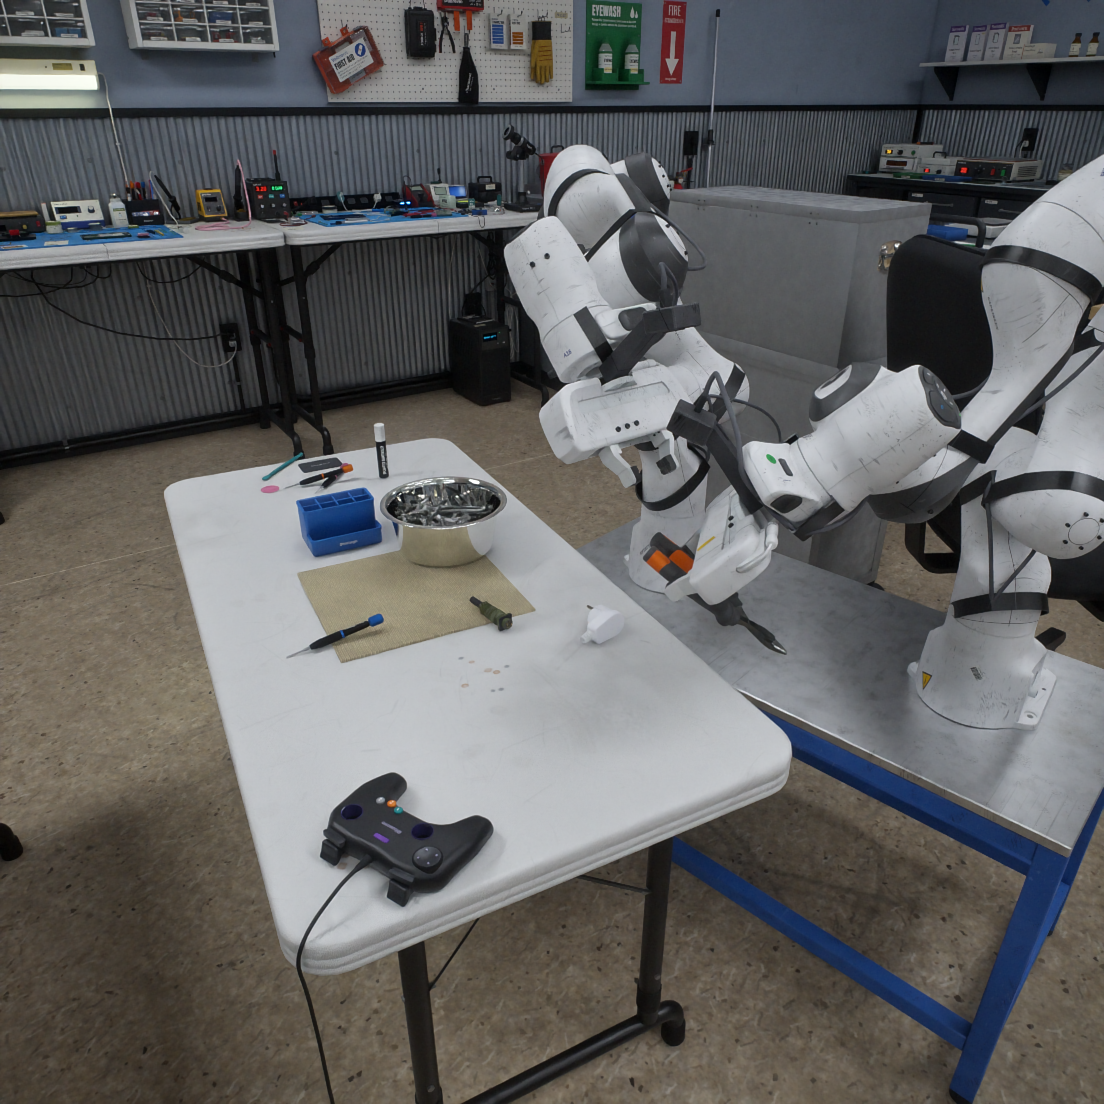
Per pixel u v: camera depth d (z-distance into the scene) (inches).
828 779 72.50
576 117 164.19
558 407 34.93
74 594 99.91
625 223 38.87
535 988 55.45
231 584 53.25
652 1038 52.48
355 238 125.93
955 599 45.83
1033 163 184.38
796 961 57.16
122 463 136.13
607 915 60.41
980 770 43.45
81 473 132.49
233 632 48.43
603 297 39.33
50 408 134.53
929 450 30.61
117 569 105.25
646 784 37.61
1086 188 32.32
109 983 55.80
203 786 71.85
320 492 65.78
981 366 56.56
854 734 45.93
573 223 45.61
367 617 49.51
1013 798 41.70
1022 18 190.28
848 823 68.08
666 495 56.37
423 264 159.06
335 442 144.40
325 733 40.67
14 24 114.44
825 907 60.99
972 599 44.43
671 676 44.67
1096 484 38.08
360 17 136.94
